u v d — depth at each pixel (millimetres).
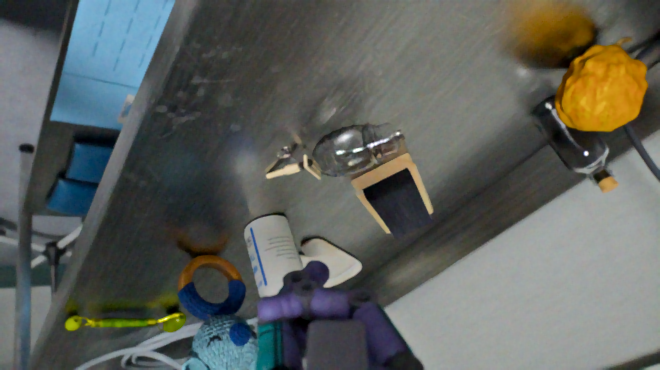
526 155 518
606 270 467
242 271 533
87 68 924
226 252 474
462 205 588
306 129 338
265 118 312
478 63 337
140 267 439
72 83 943
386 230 520
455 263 594
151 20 880
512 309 545
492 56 336
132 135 295
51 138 1052
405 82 328
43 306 1889
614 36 366
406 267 657
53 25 1076
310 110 320
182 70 253
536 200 512
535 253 528
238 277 469
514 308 543
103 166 1122
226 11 230
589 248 481
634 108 337
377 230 563
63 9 1051
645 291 438
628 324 447
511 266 550
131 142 296
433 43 302
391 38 285
